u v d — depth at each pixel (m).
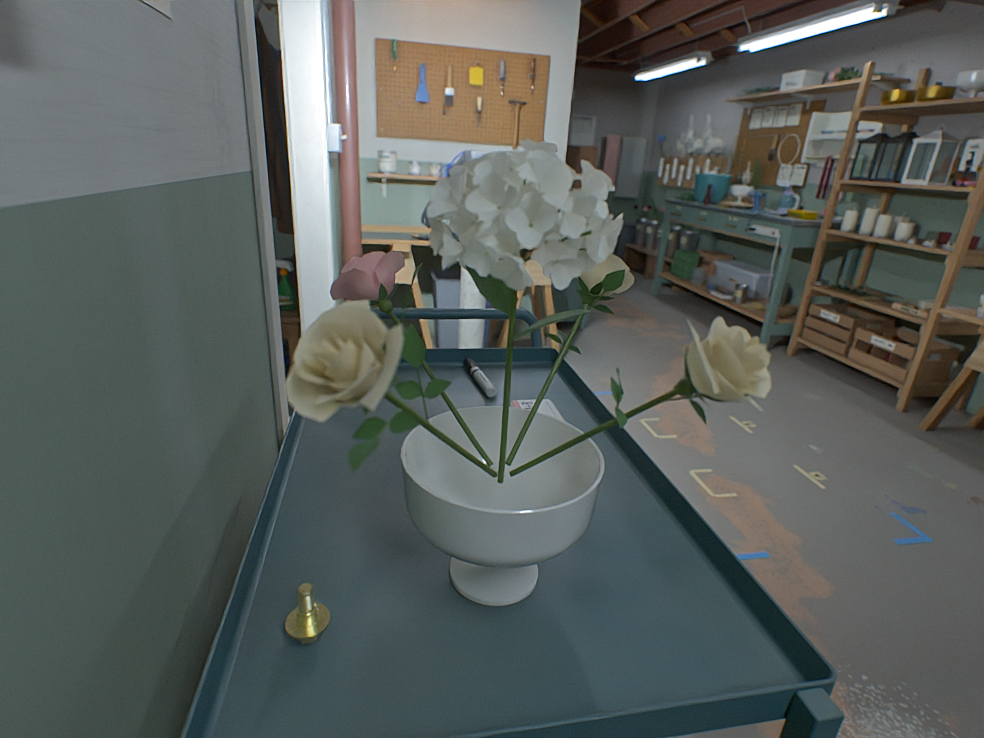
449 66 3.026
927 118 3.161
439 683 0.392
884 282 3.447
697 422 2.631
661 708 0.351
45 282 0.349
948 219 3.051
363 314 0.280
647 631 0.446
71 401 0.376
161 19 0.538
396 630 0.433
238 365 0.801
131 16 0.473
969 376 2.491
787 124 4.221
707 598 0.485
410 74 3.007
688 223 4.607
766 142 4.457
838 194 3.302
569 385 0.925
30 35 0.337
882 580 1.664
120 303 0.447
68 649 0.368
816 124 3.832
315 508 0.573
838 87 3.601
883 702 1.274
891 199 3.392
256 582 0.471
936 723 1.232
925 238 3.182
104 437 0.419
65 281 0.370
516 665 0.409
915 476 2.266
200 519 0.630
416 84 3.030
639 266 6.543
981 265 2.681
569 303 3.898
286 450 0.646
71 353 0.376
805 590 1.604
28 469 0.330
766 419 2.709
